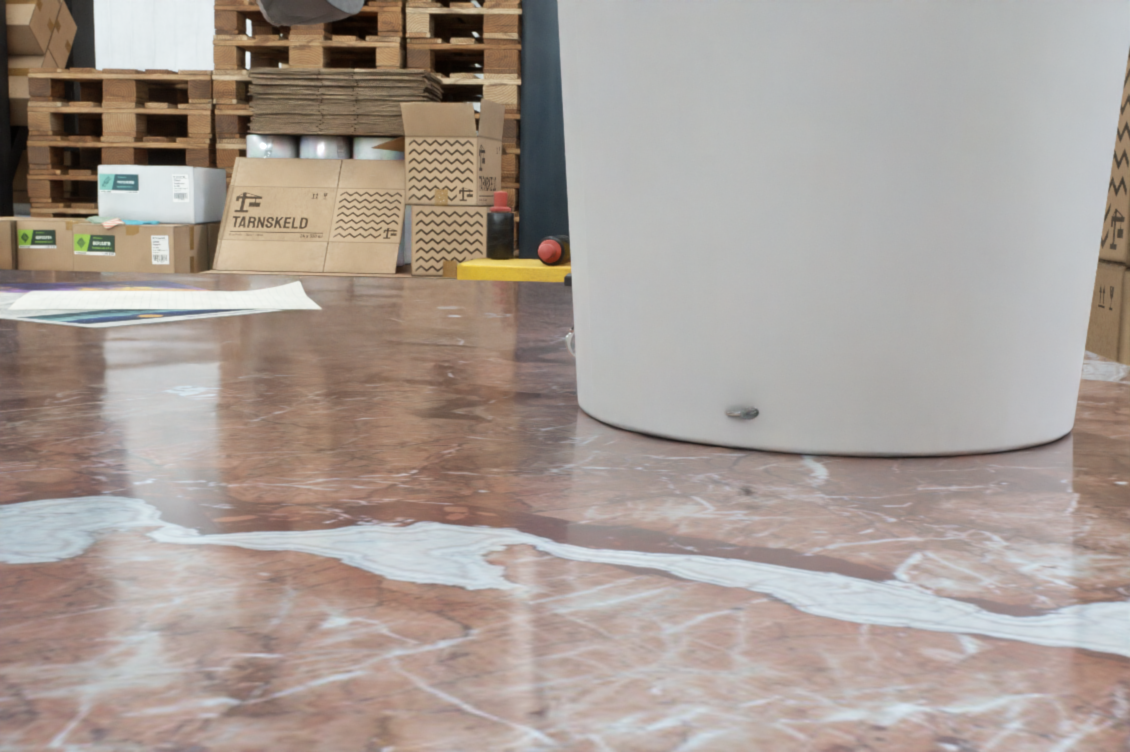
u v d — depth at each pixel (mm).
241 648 339
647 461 584
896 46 564
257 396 745
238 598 380
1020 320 606
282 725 291
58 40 6156
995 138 579
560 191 3060
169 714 296
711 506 502
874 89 568
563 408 722
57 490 509
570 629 358
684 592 393
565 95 686
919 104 569
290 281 1650
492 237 2986
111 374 820
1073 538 464
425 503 499
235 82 5704
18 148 6064
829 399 596
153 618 361
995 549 448
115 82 5748
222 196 5248
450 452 596
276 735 286
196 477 536
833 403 597
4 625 353
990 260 591
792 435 603
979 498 524
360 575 405
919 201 578
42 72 5767
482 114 4695
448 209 4654
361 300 1391
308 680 318
